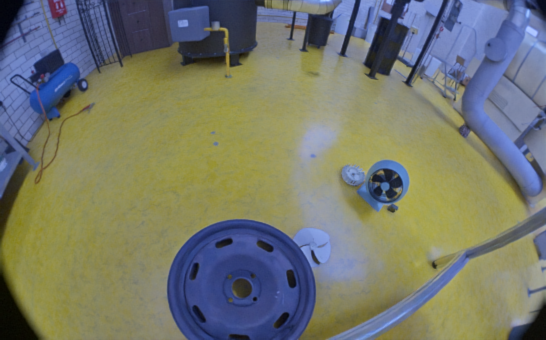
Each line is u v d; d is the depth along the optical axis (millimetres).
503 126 1353
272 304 413
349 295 556
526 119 956
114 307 372
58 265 362
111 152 835
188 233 649
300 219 758
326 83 1676
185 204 728
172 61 1763
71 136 856
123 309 382
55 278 317
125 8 1425
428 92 2318
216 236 533
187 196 755
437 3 3708
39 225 417
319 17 2161
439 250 679
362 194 858
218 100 1265
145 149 890
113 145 871
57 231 455
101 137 897
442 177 1042
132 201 682
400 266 634
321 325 477
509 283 449
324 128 1187
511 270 508
